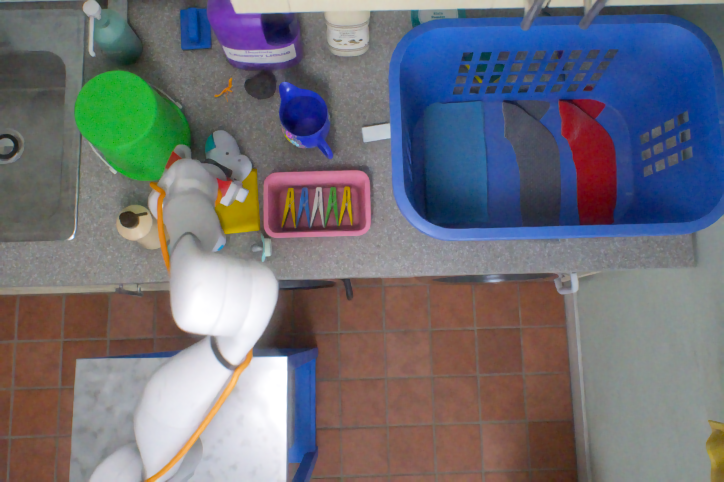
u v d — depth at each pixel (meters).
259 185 1.355
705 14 1.320
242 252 1.333
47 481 2.123
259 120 1.378
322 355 2.196
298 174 1.299
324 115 1.349
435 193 1.341
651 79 1.262
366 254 1.335
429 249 1.338
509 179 1.359
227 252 1.333
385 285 2.238
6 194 1.519
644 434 1.657
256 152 1.367
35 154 1.535
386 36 1.411
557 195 1.352
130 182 1.353
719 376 1.302
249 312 0.714
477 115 1.370
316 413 2.166
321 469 2.138
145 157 1.234
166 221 0.890
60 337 2.197
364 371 2.189
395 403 2.174
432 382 2.188
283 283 1.952
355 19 1.240
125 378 1.264
